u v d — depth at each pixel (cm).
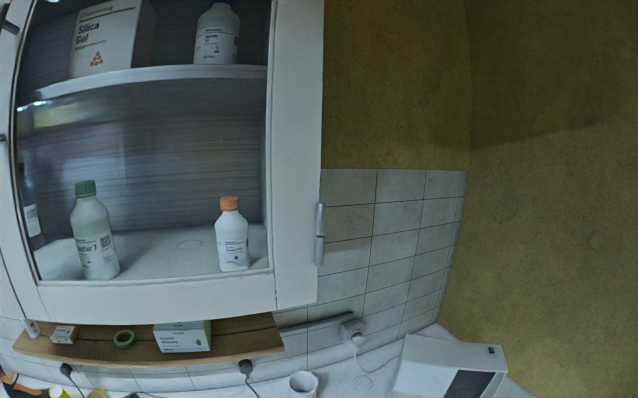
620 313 26.0
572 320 41.6
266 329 55.8
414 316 90.6
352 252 69.9
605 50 24.0
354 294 74.3
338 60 55.1
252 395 63.5
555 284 49.7
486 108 70.8
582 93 36.4
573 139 42.7
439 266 88.4
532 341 54.1
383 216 71.1
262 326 56.8
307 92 22.2
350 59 56.2
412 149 69.8
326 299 70.6
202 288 22.7
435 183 76.7
